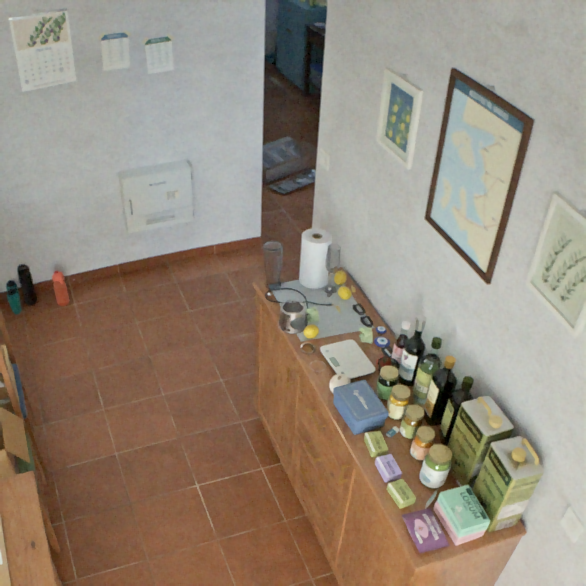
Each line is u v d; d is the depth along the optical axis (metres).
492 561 2.275
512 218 1.771
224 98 3.545
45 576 2.152
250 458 3.416
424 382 2.374
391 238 2.488
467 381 2.134
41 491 3.072
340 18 2.219
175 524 3.184
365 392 2.394
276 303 2.792
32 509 2.300
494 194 1.800
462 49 1.666
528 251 1.757
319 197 2.994
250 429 3.526
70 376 3.743
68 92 3.208
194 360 3.820
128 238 4.127
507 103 1.575
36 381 3.721
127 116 3.449
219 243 4.389
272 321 2.809
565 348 1.745
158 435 3.495
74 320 4.029
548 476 1.995
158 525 3.180
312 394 2.589
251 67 3.426
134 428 3.521
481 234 1.932
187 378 3.736
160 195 3.823
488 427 2.030
